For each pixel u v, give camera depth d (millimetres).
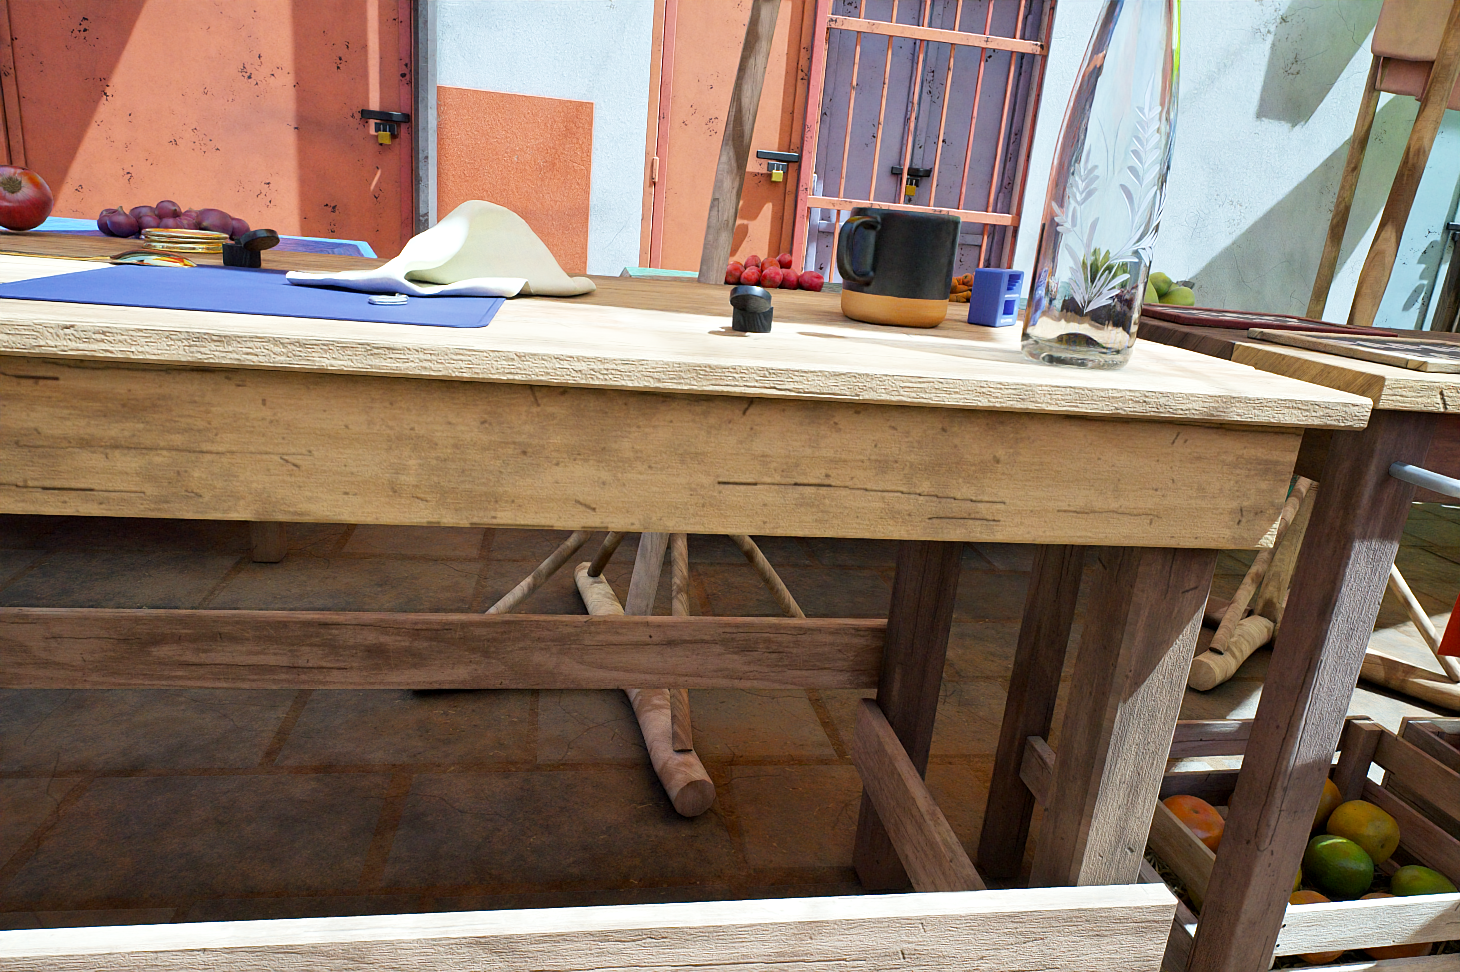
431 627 1063
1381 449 673
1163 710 686
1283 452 612
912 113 3452
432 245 677
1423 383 642
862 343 638
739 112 1425
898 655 1107
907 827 999
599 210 3359
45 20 2974
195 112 3114
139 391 491
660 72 3268
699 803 1302
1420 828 1168
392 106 3201
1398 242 1832
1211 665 1802
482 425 525
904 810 1010
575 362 507
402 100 3190
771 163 3415
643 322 639
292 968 608
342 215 3276
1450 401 650
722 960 662
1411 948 960
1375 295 1856
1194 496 611
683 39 3274
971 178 3687
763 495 563
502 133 3224
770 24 1398
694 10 3253
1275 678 760
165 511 511
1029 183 3577
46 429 489
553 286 738
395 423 517
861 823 1215
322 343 483
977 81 3459
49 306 489
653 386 517
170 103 3095
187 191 3179
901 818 1018
